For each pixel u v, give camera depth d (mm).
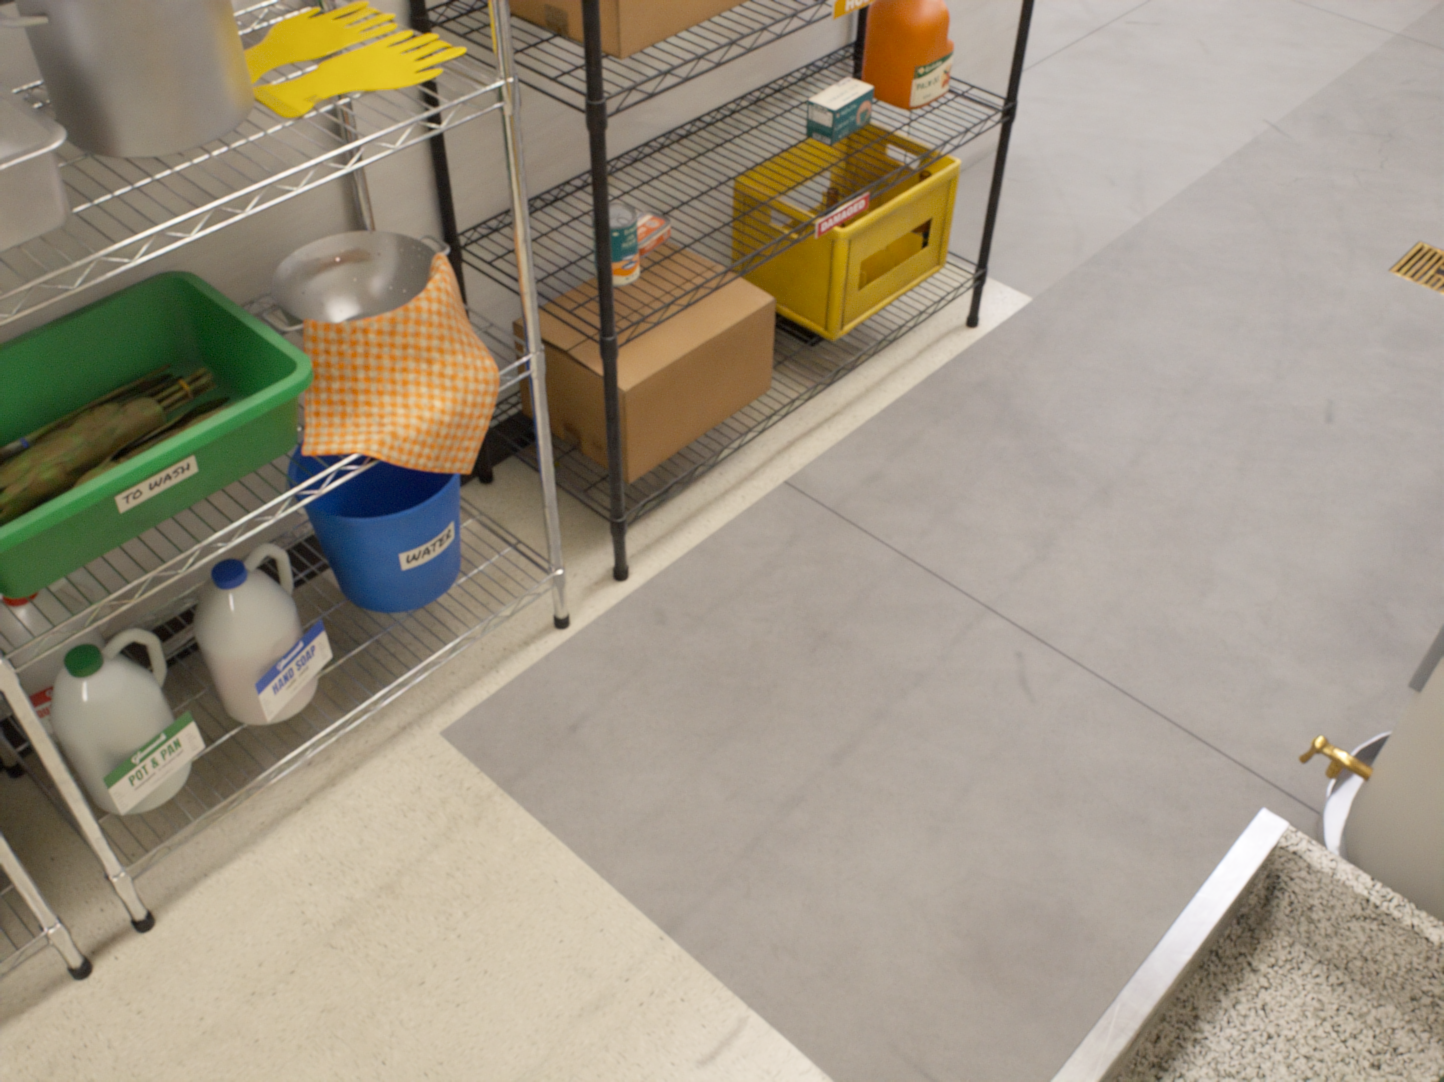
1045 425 2873
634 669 2373
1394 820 1945
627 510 2664
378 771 2209
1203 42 4251
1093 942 2009
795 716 2304
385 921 2015
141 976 1944
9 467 1714
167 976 1945
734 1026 1907
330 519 2065
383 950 1981
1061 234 3418
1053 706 2328
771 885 2070
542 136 2392
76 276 1864
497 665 2375
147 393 1885
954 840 2133
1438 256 3381
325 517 2067
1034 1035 1903
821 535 2622
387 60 1725
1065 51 4183
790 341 3072
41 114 1409
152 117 1509
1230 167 3681
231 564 1946
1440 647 1868
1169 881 2085
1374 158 3735
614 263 2204
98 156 1801
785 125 2641
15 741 2184
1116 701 2338
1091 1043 1635
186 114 1525
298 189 1548
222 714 2287
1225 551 2608
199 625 1964
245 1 1846
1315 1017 1860
